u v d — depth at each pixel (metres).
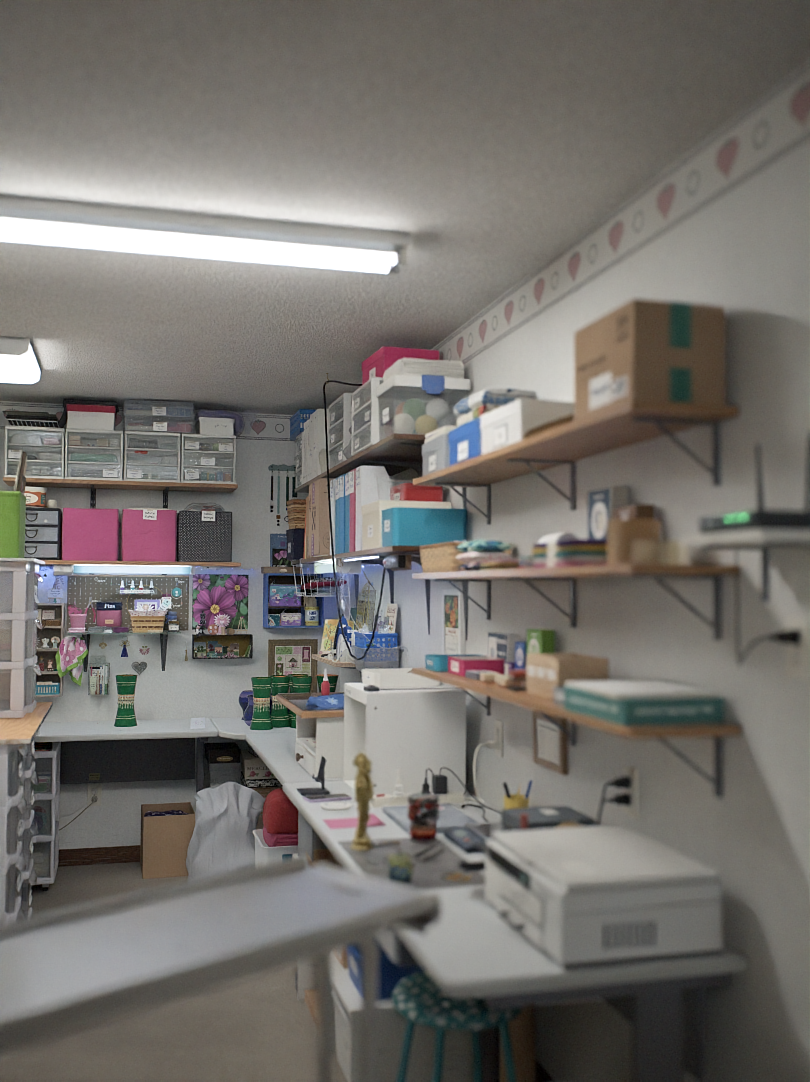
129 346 4.179
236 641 5.690
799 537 1.748
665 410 2.038
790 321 1.931
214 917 1.660
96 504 5.534
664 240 2.389
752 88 2.000
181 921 1.639
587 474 2.765
